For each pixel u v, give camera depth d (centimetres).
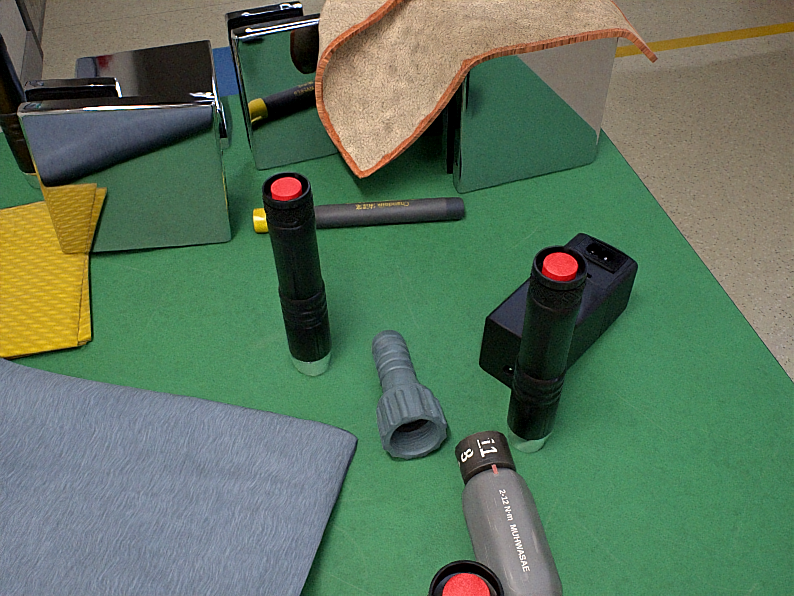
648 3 231.6
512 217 53.2
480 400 42.9
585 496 38.8
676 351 45.1
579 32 47.8
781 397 42.8
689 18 225.2
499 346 42.1
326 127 50.8
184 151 45.9
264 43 50.0
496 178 54.8
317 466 38.7
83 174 45.7
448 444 41.0
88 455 39.7
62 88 44.4
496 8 50.2
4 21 183.8
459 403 42.8
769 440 40.9
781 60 209.1
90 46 217.7
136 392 41.6
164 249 51.4
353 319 47.0
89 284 49.3
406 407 38.5
